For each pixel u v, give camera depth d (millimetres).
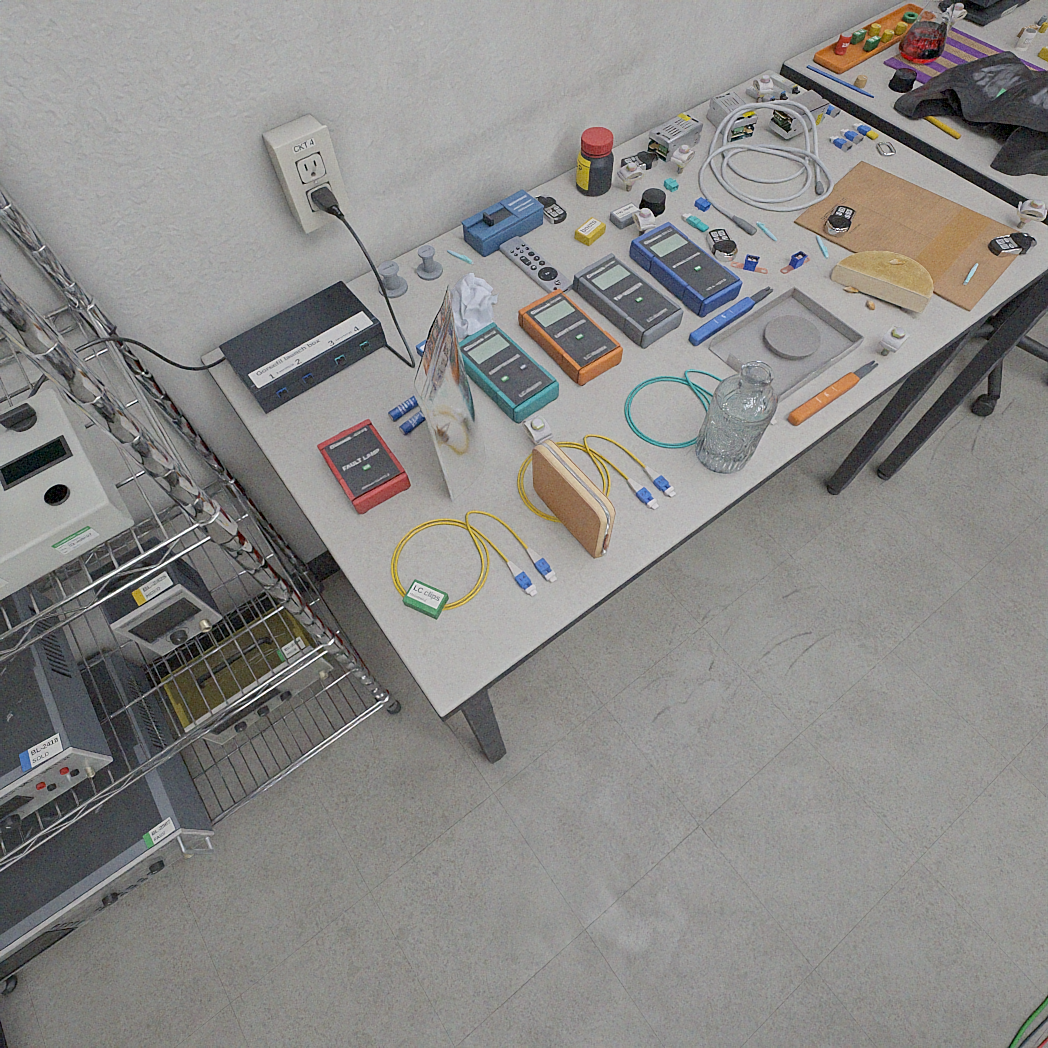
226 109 728
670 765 1362
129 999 1197
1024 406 1773
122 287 798
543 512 790
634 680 1449
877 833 1290
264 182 812
